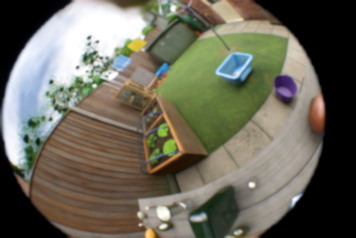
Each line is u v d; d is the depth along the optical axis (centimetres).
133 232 24.4
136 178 88.9
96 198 42.9
